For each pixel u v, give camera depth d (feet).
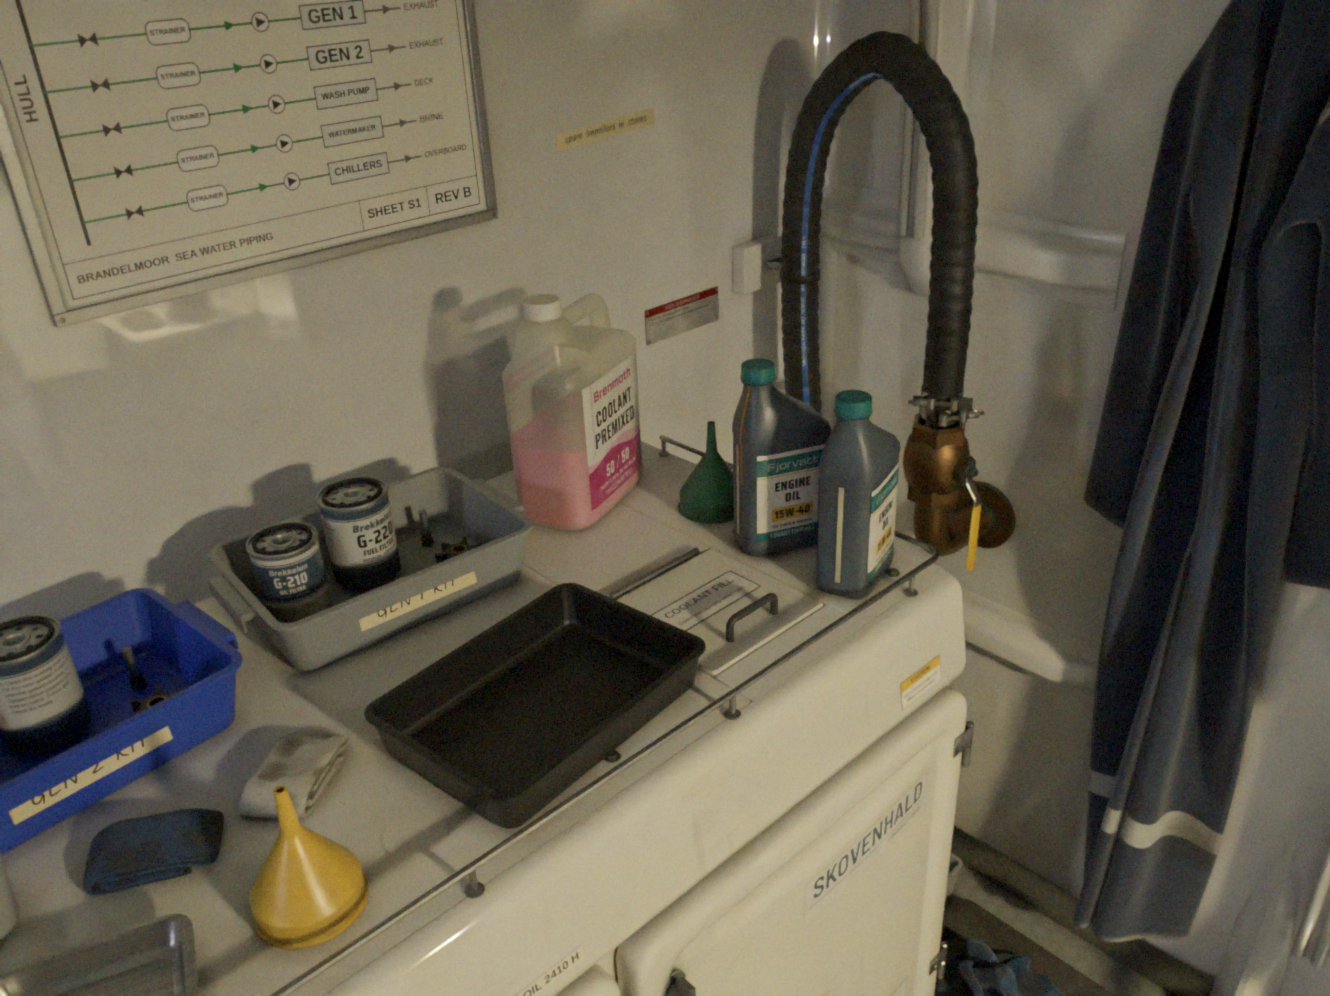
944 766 4.288
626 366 4.524
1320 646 5.140
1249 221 4.411
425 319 4.835
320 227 4.338
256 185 4.110
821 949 3.972
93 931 2.791
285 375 4.461
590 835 3.029
